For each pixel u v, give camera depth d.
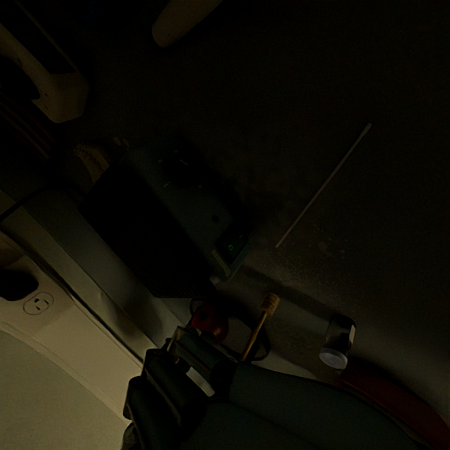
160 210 0.220
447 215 0.164
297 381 0.113
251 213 0.259
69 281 0.485
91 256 0.504
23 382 0.426
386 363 0.289
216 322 0.381
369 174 0.175
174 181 0.214
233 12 0.159
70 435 0.453
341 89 0.153
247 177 0.233
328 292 0.269
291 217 0.234
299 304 0.310
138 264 0.263
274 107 0.182
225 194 0.262
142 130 0.271
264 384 0.110
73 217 0.496
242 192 0.248
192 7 0.155
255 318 0.393
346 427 0.100
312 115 0.172
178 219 0.216
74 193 0.481
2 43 0.236
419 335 0.238
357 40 0.137
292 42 0.152
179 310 0.563
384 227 0.192
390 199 0.177
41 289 0.411
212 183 0.263
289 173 0.208
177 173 0.207
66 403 0.451
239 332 0.438
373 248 0.208
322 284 0.267
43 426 0.436
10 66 0.240
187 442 0.107
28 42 0.236
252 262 0.309
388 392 0.289
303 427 0.101
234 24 0.163
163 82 0.220
